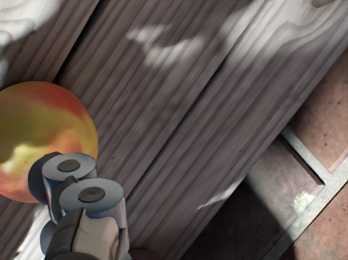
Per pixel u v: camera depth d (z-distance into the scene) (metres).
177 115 0.414
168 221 0.498
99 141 0.392
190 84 0.399
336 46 0.452
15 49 0.313
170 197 0.476
